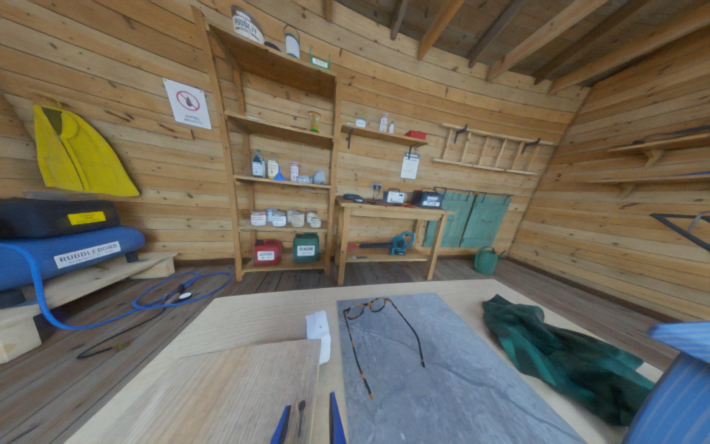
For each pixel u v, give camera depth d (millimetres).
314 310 401
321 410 241
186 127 1304
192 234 1499
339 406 246
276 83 1352
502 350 369
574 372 326
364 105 1551
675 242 1686
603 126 2011
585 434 281
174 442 133
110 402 255
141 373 279
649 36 1592
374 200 1754
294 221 1408
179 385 158
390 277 1707
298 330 347
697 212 1639
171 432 137
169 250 1496
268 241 1519
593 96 2104
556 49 1761
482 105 1853
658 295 1736
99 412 248
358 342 332
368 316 398
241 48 1085
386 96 1579
